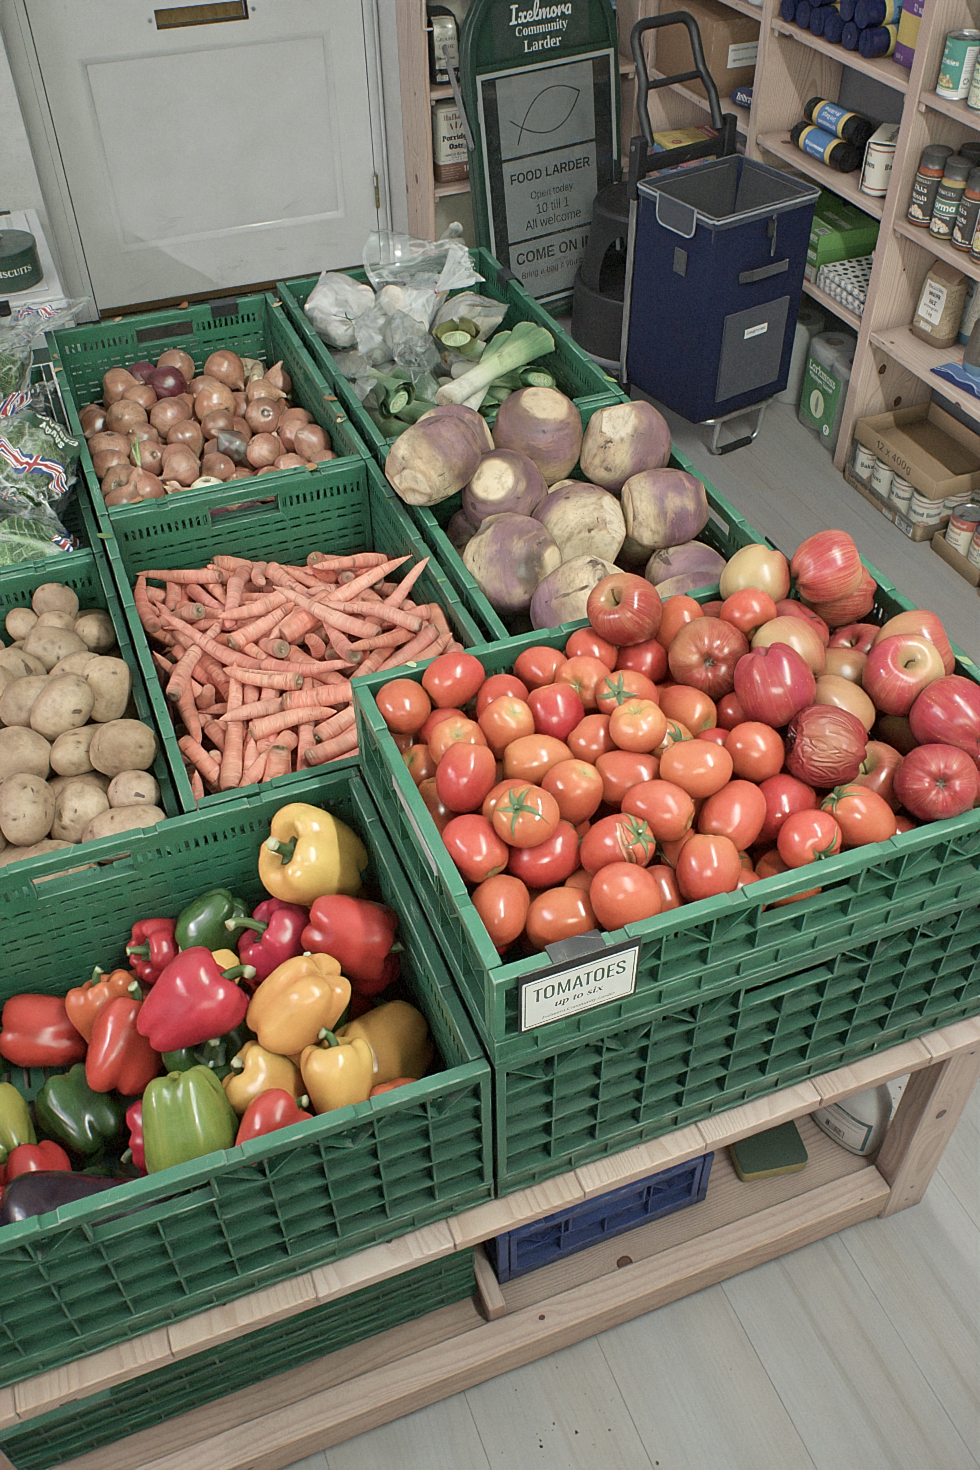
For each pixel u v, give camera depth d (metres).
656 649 1.315
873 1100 1.669
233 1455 1.471
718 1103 1.318
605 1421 1.577
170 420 2.072
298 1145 1.057
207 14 3.447
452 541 1.841
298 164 3.764
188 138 3.604
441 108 3.471
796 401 3.400
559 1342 1.601
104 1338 1.153
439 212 3.809
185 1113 1.105
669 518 1.676
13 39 3.282
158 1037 1.184
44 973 1.373
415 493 1.690
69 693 1.486
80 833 1.419
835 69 3.091
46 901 1.305
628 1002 1.116
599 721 1.193
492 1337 1.564
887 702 1.204
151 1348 1.167
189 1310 1.177
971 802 1.123
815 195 2.866
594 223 3.411
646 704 1.169
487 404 1.997
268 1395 1.533
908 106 2.590
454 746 1.154
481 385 1.954
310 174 3.796
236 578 1.712
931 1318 1.663
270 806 1.338
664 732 1.161
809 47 3.029
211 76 3.523
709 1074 1.271
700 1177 1.653
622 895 1.046
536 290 3.664
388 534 1.831
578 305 3.539
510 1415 1.583
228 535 1.831
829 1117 1.744
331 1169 1.122
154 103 3.514
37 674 1.619
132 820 1.377
